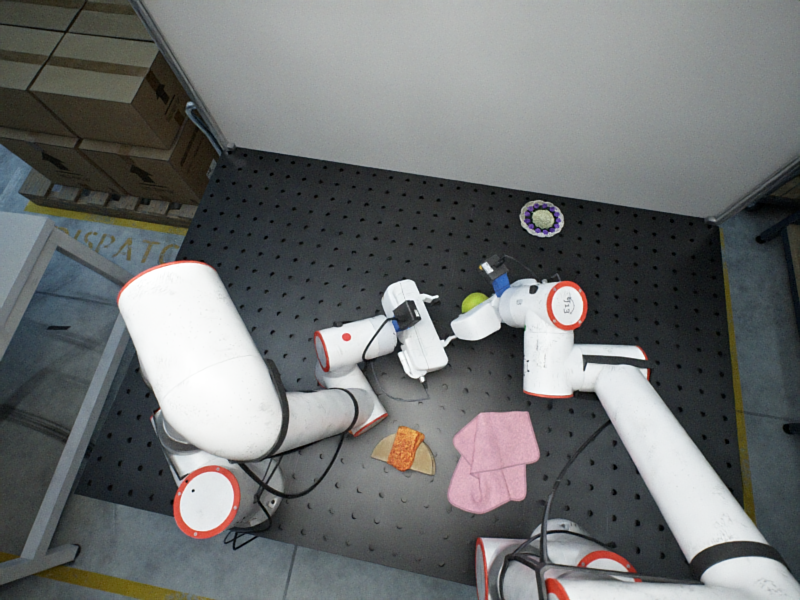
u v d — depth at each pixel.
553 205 1.153
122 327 1.672
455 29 0.770
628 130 0.910
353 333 0.748
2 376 1.833
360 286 1.078
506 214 1.150
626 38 0.725
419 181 1.193
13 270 1.208
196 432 0.415
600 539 0.866
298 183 1.196
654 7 0.671
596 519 0.879
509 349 1.013
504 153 1.052
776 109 0.796
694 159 0.950
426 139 1.059
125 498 0.905
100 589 1.541
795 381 1.780
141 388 0.991
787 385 1.774
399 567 0.852
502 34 0.762
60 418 1.765
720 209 1.091
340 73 0.916
